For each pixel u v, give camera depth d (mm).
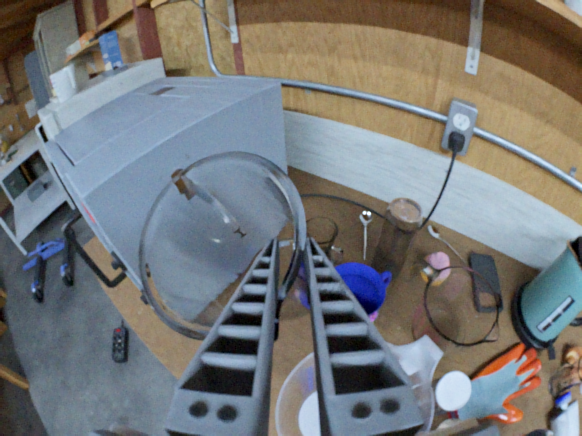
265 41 584
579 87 189
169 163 290
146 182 272
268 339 79
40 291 1426
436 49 372
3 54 1456
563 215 342
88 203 217
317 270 113
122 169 239
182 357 410
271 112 409
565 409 156
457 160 489
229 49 766
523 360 297
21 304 1358
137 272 303
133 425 892
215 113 317
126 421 902
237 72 706
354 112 583
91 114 439
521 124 339
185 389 54
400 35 398
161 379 1115
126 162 243
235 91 372
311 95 623
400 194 632
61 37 1067
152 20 827
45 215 1906
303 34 517
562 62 194
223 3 643
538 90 271
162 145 272
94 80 765
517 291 404
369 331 74
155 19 836
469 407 274
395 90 486
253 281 115
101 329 1307
